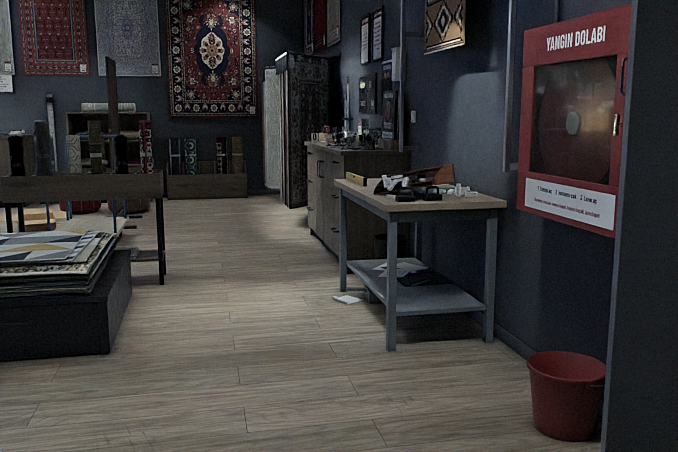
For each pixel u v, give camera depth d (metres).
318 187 5.584
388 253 3.101
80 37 8.437
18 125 8.471
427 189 3.141
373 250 4.710
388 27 5.069
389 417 2.488
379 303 3.975
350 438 2.328
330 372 2.920
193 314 3.766
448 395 2.680
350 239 4.659
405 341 3.314
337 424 2.433
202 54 8.796
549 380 2.270
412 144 4.603
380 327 3.531
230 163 8.934
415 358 3.084
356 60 6.125
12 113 8.432
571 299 2.675
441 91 4.016
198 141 8.995
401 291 3.514
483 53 3.408
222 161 8.869
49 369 2.961
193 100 8.868
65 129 8.602
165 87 8.786
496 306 3.369
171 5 8.611
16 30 8.284
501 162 3.251
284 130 6.623
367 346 3.244
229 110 8.993
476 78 3.505
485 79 3.396
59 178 4.151
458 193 3.306
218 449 2.254
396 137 4.670
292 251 5.472
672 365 1.481
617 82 1.942
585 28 2.090
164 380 2.837
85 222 5.937
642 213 1.449
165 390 2.734
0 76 8.320
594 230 2.084
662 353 1.484
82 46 8.460
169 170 8.935
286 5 8.951
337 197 4.758
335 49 7.032
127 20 8.529
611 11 1.957
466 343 3.283
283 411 2.540
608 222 2.010
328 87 6.898
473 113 3.561
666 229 1.439
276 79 8.099
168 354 3.142
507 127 2.871
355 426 2.417
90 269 3.185
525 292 3.058
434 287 3.593
